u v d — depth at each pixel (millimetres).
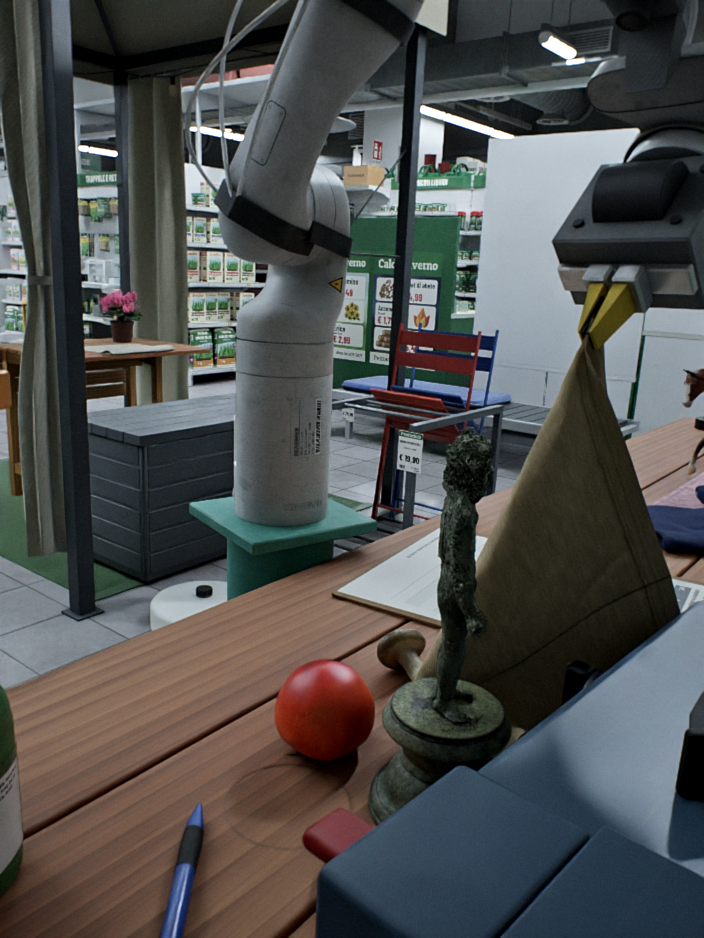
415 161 3494
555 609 459
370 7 579
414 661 520
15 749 337
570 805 283
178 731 462
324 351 718
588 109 12376
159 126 4433
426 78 8644
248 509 747
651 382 4782
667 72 412
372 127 11721
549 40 7133
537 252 5088
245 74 7266
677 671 383
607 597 471
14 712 474
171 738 455
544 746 317
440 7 3323
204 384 7463
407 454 2881
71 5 4094
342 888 233
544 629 461
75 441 2416
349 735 425
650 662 391
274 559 740
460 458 356
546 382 5208
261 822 390
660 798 289
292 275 740
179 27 4163
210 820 390
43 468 2490
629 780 298
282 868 361
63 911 332
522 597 441
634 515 455
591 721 337
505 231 5201
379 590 668
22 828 351
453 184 8545
